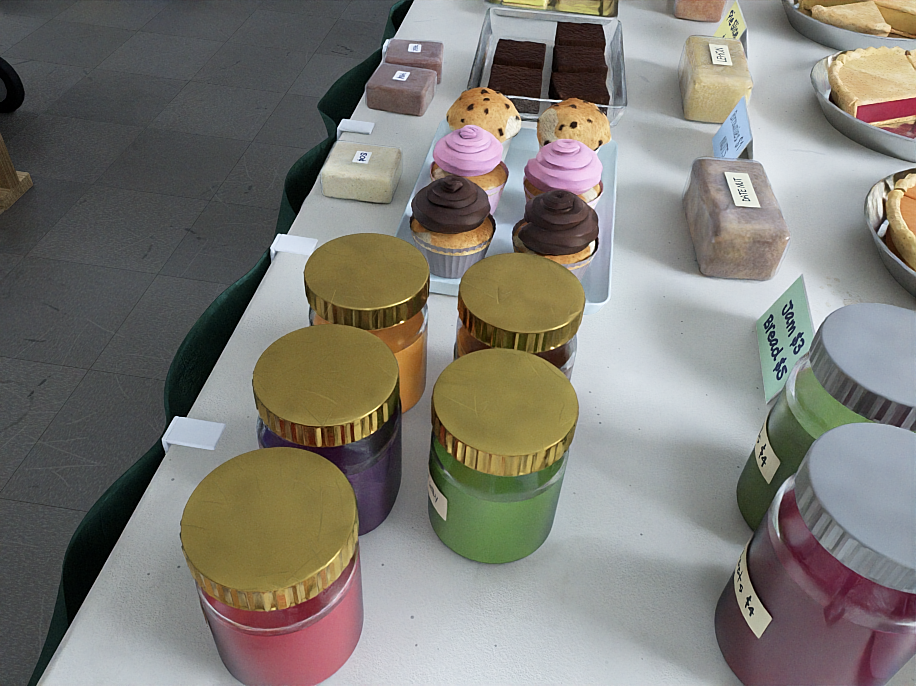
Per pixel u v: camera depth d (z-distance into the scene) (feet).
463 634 1.306
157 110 7.502
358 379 1.266
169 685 1.223
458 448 1.199
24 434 4.615
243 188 6.618
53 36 8.538
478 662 1.273
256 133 7.295
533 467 1.207
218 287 5.668
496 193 2.098
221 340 1.993
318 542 1.045
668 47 3.128
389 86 2.567
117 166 6.755
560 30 2.955
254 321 1.836
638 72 2.946
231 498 1.089
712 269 2.019
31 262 5.759
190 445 1.557
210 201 6.452
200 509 1.073
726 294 2.004
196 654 1.260
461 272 1.947
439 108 2.658
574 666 1.277
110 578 1.348
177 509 1.453
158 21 8.991
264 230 6.202
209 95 7.780
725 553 1.447
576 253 1.869
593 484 1.544
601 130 2.209
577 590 1.376
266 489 1.102
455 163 2.024
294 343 1.319
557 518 1.482
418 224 1.924
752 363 1.822
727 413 1.702
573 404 1.251
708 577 1.409
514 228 1.950
